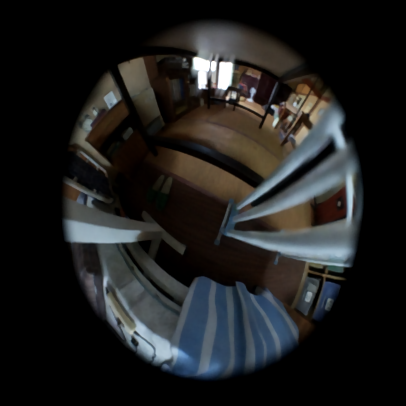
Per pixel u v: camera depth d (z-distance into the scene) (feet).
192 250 1.363
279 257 1.302
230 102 2.475
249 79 4.037
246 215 0.549
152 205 1.552
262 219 1.596
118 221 0.345
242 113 3.450
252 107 4.802
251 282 1.158
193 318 0.257
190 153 1.214
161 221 1.472
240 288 0.634
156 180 1.739
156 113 1.633
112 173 1.235
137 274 0.378
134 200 1.539
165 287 0.472
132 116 0.586
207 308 0.395
